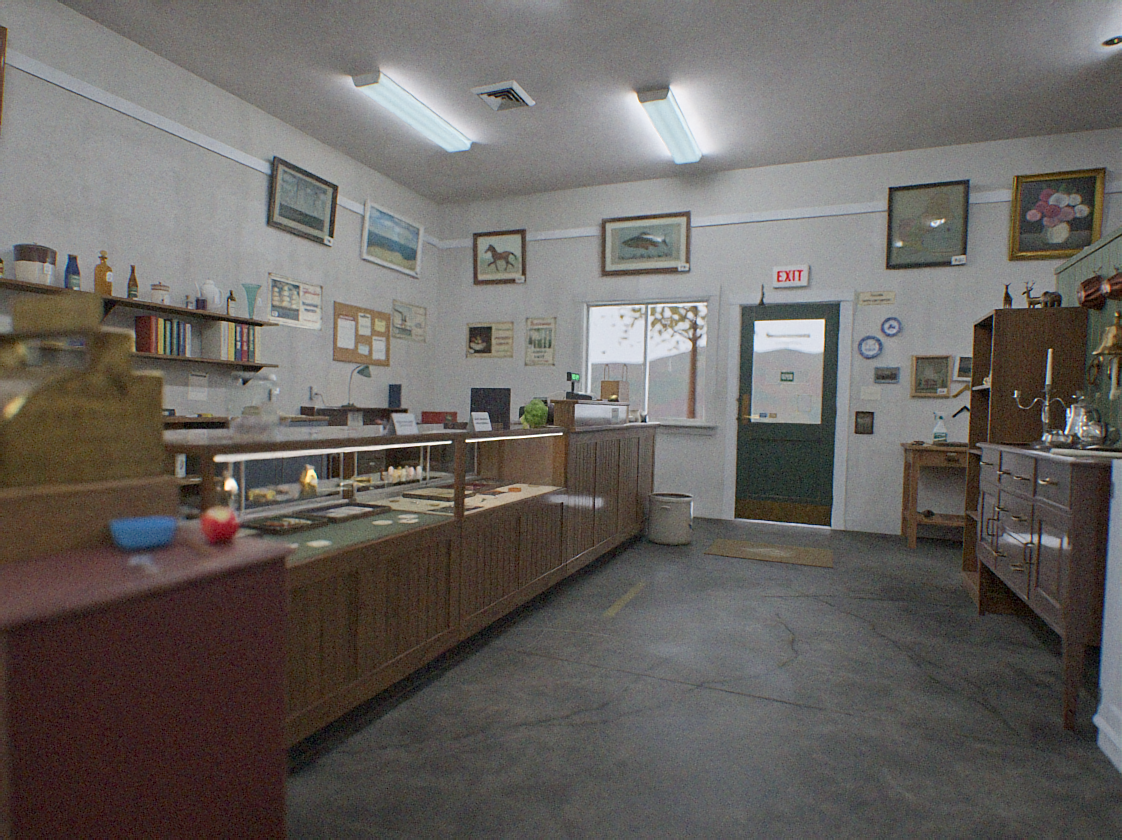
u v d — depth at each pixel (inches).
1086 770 71.75
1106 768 72.21
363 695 77.01
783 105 182.97
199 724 42.51
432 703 84.78
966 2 134.38
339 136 212.46
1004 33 144.78
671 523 188.02
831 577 155.84
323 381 222.74
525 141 213.09
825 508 223.69
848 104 181.10
